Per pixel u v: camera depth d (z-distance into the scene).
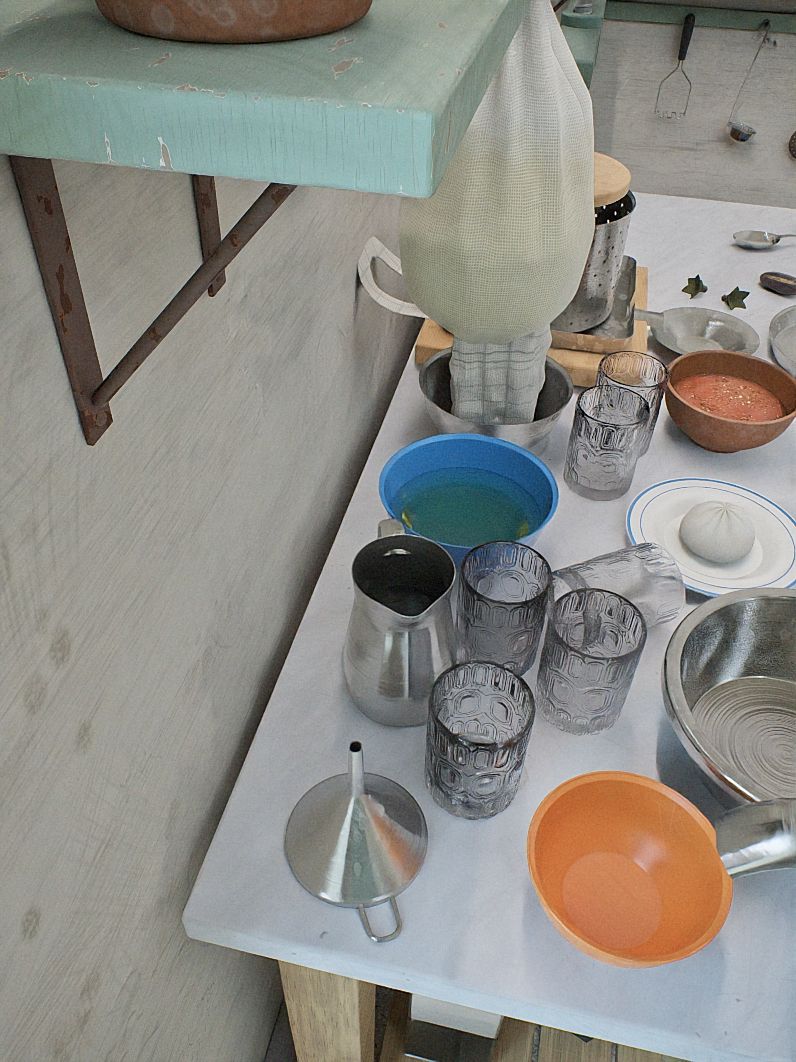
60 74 0.241
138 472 0.491
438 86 0.239
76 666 0.457
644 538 0.908
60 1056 0.515
